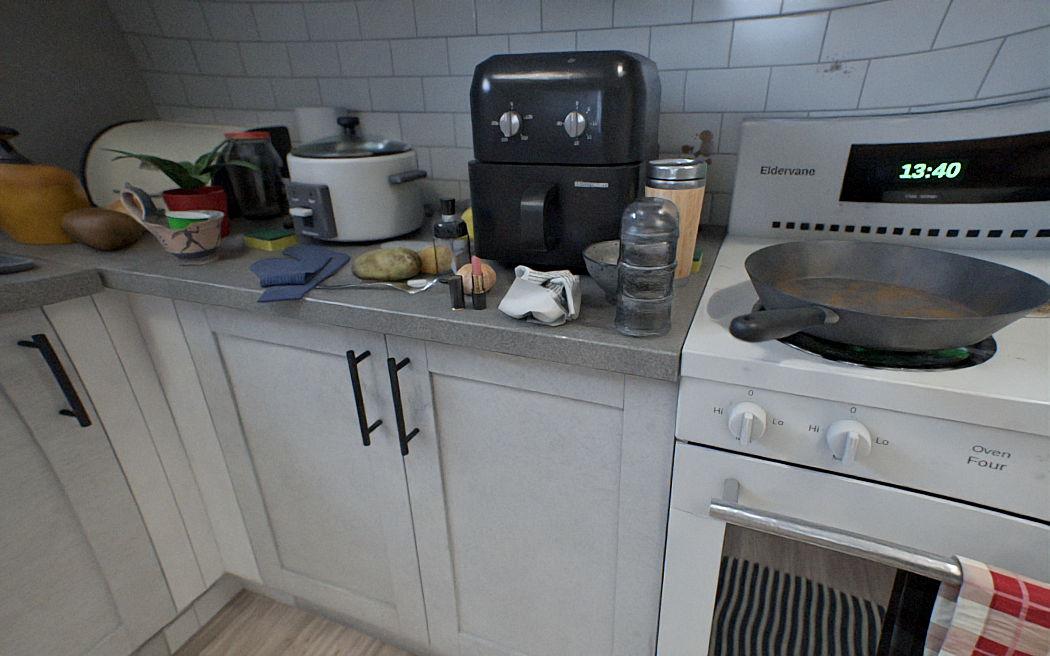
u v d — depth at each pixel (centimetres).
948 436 56.3
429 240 109.9
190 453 118.3
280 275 85.3
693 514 71.3
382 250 86.5
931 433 56.8
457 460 90.5
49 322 95.7
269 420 105.0
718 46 103.5
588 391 74.4
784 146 98.0
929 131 90.3
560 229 83.8
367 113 136.6
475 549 97.7
